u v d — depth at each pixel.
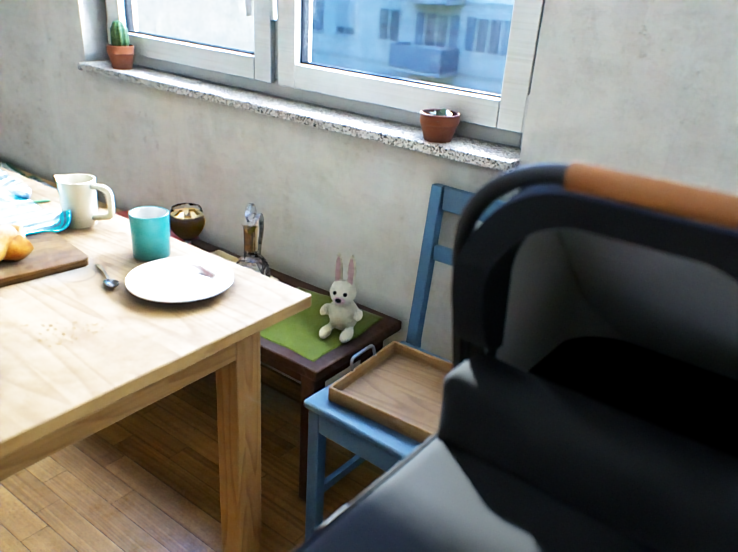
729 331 0.871
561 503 0.703
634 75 1.359
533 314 0.881
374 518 0.669
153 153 2.395
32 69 2.707
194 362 1.139
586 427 0.679
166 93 2.255
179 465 1.978
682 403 1.011
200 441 2.078
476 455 0.759
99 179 2.654
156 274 1.363
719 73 1.271
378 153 1.798
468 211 0.720
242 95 2.076
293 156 1.989
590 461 0.668
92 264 1.411
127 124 2.437
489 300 0.737
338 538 0.643
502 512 0.687
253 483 1.494
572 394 0.721
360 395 1.546
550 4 1.418
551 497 0.710
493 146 1.663
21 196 1.710
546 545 0.651
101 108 2.504
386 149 1.779
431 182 1.724
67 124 2.674
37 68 2.683
